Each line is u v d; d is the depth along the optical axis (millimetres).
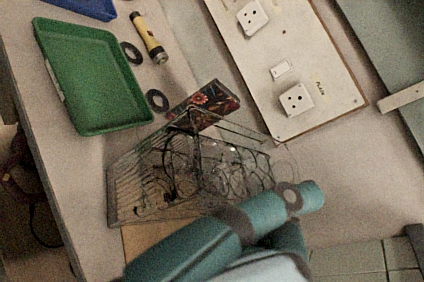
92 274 275
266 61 489
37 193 637
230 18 520
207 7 552
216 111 465
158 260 55
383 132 434
